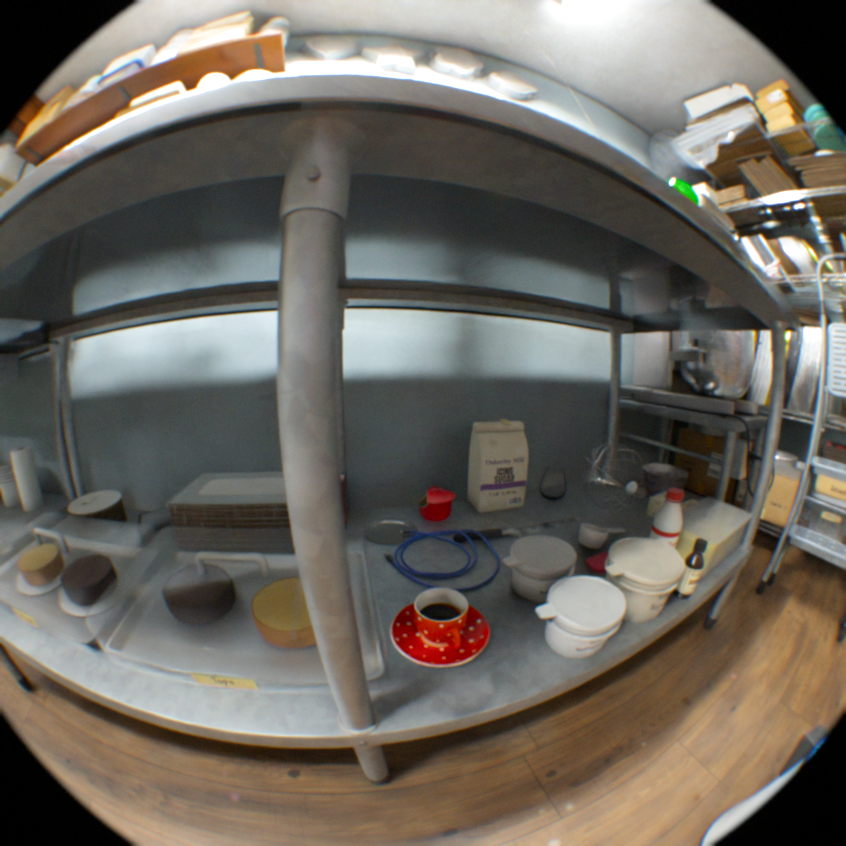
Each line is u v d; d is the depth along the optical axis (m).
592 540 0.639
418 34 0.679
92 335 0.629
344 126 0.149
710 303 0.529
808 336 0.532
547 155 0.178
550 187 0.227
